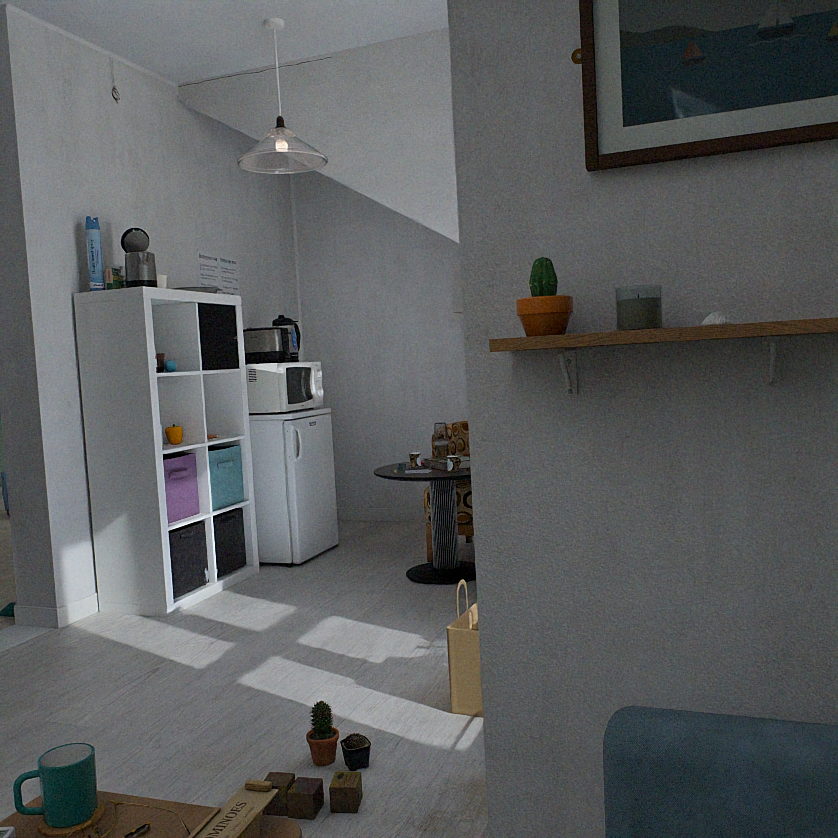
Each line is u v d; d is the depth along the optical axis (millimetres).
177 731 2512
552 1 1185
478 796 2046
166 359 4049
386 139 4110
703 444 1161
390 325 5537
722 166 1123
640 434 1191
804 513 1122
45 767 1218
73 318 3762
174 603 3743
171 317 4018
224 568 4170
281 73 4287
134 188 4179
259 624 3521
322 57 4197
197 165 4690
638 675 1221
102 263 3765
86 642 3407
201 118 4739
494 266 1248
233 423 4352
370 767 2222
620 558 1216
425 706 2595
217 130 4887
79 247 3809
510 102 1219
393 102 4081
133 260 3698
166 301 3851
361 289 5591
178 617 3686
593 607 1237
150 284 3727
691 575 1182
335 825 1952
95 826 1190
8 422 3634
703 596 1178
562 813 1281
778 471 1129
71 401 3736
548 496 1247
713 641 1178
